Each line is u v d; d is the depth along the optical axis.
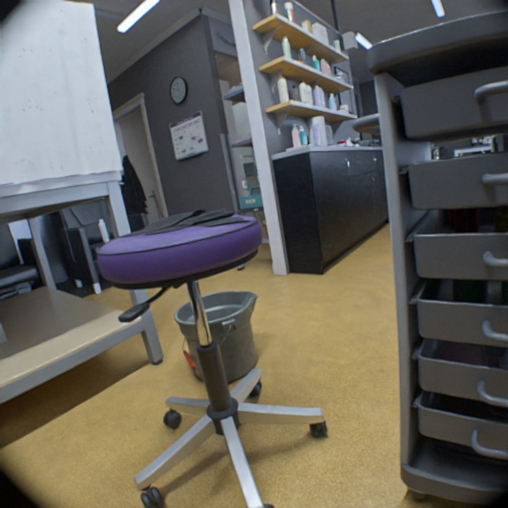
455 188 0.363
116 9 2.687
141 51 3.673
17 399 1.100
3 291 1.968
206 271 0.515
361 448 0.706
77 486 0.681
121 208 1.138
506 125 0.338
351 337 1.228
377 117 0.437
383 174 3.161
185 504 0.623
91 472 0.730
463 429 0.430
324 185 2.037
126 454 0.791
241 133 5.338
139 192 4.797
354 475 0.636
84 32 0.970
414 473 0.487
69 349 0.992
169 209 4.223
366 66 5.787
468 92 0.325
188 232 0.517
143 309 0.493
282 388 0.992
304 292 1.798
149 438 0.847
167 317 1.770
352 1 3.283
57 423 0.944
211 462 0.737
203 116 3.388
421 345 0.477
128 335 1.155
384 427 0.756
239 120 5.297
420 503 0.532
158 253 0.480
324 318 1.432
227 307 1.273
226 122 3.348
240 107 5.319
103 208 3.057
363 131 0.498
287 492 0.624
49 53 0.885
